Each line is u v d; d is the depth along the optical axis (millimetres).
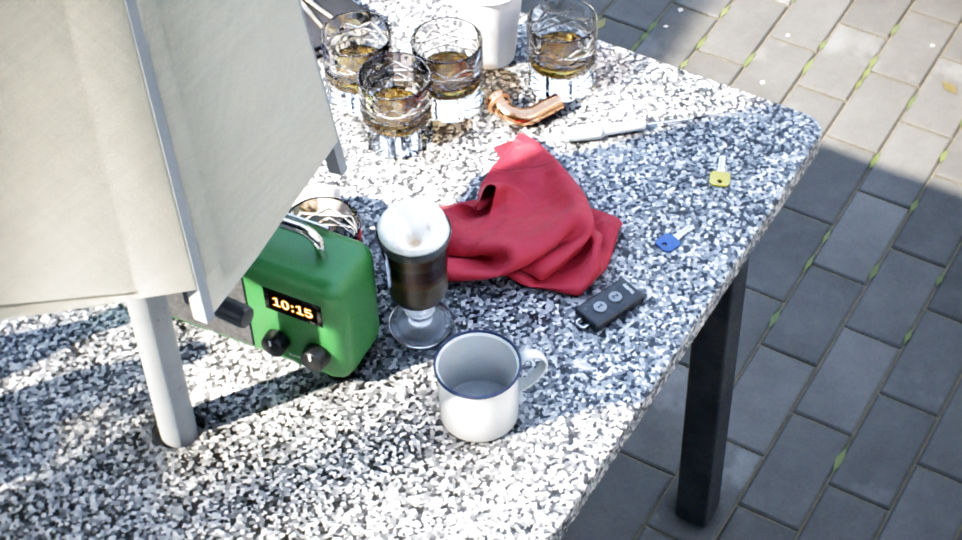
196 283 1427
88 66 1289
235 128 1404
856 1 3450
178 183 1367
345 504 1776
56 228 1386
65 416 1858
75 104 1309
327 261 1787
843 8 3437
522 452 1814
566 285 1954
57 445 1833
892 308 2920
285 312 1813
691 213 2038
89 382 1889
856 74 3308
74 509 1779
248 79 1401
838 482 2688
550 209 2024
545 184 2058
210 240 1424
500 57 2199
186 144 1361
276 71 1433
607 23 3422
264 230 1481
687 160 2096
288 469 1806
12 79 1295
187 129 1356
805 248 3014
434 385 1876
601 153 2107
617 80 2194
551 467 1801
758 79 3304
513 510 1767
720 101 2164
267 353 1910
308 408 1859
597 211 2039
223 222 1427
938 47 3355
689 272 1976
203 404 1865
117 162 1346
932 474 2694
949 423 2759
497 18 2143
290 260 1789
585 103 2167
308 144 1505
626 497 2678
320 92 1498
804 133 2123
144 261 1411
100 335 1933
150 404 1867
